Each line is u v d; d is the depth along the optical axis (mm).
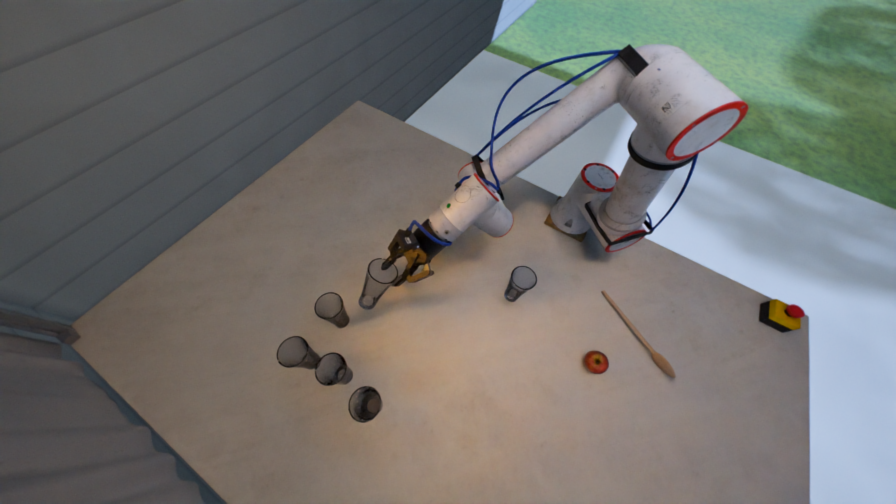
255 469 706
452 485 708
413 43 2117
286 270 958
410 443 745
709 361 877
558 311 931
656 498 714
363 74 1857
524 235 1064
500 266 999
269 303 903
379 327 882
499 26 3182
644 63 522
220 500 836
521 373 838
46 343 786
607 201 819
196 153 1266
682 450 764
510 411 790
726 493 725
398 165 1202
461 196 620
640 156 584
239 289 920
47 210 971
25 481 450
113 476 561
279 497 684
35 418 567
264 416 760
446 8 2241
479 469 726
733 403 824
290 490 691
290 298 913
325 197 1107
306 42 1437
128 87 989
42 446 518
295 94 1525
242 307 893
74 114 917
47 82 844
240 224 1034
